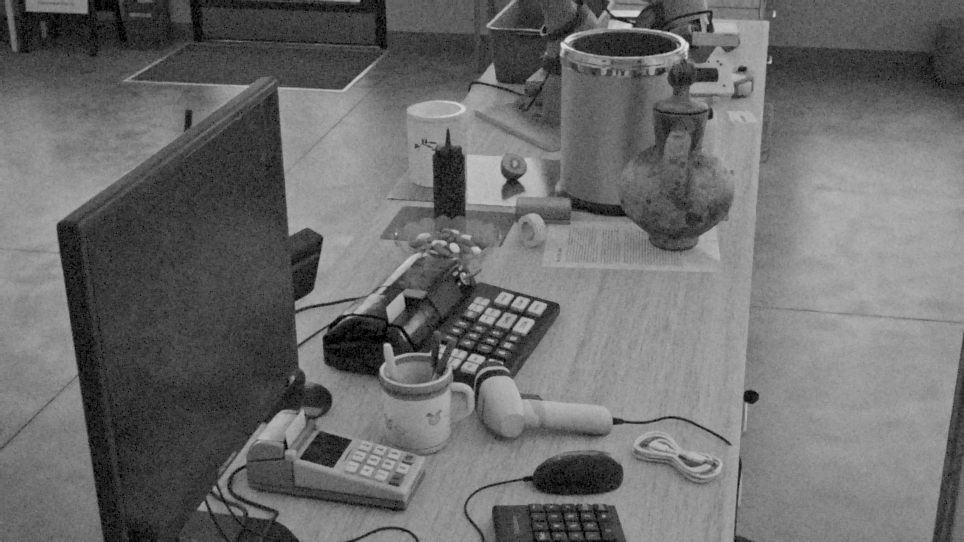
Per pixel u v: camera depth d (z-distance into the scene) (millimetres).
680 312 2050
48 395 3794
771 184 5322
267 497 1594
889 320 4176
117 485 1122
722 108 3032
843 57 6862
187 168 1204
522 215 2386
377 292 1920
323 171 5528
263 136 1375
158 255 1161
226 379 1331
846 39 6826
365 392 1829
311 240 1730
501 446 1695
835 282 4446
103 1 7505
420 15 7247
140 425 1153
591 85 2352
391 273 1999
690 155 2201
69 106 6437
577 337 1976
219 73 6944
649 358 1911
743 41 3598
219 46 7470
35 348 4067
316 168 5563
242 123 1319
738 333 1982
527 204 2381
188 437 1253
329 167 5573
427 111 2608
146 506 1178
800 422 3607
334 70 6979
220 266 1294
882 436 3535
